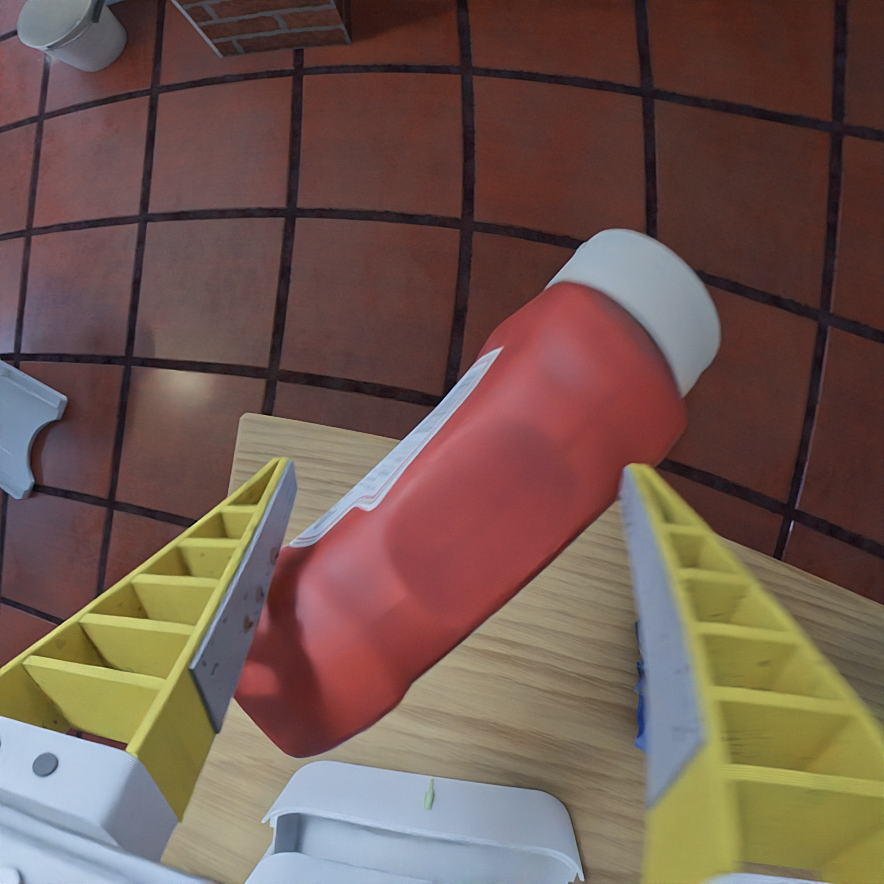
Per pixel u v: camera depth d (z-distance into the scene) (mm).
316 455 389
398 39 644
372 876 335
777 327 388
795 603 171
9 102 1250
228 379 1126
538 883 308
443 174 717
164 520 1317
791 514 448
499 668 332
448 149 690
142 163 1090
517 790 327
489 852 333
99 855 81
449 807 330
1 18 1165
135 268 1190
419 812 334
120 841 81
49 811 85
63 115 1167
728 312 447
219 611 99
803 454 410
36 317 1398
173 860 566
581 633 288
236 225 1010
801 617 169
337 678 113
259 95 871
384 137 757
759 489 486
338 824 415
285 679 119
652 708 59
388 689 111
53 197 1263
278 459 129
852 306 273
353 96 757
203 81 931
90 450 1398
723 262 423
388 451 354
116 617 108
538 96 531
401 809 342
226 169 979
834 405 344
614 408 75
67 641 113
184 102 974
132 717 103
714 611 54
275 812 386
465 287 772
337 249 900
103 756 84
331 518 130
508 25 495
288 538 420
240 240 1016
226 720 492
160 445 1272
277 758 466
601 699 283
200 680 94
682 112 363
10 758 91
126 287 1215
